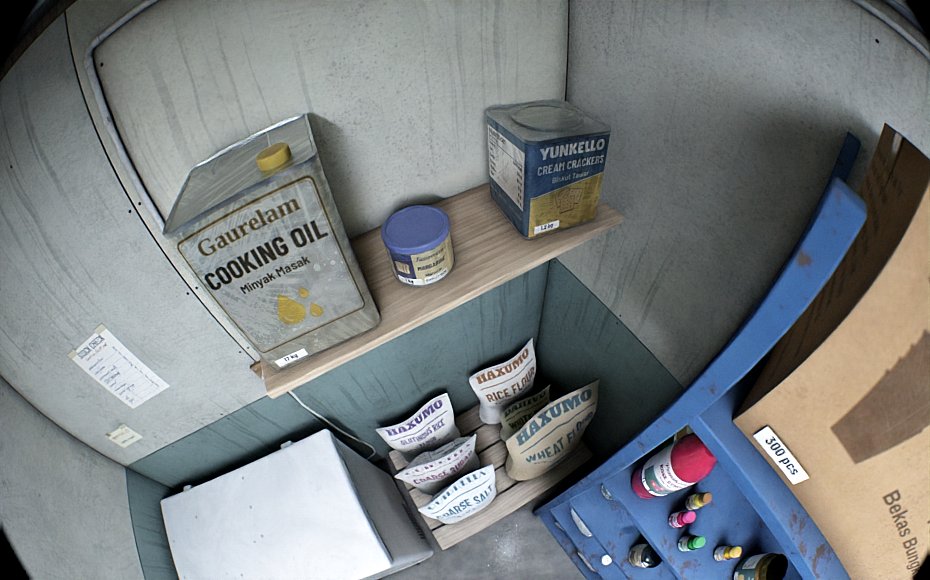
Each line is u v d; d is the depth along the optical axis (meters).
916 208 0.052
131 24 0.191
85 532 0.294
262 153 0.359
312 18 0.404
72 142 0.228
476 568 1.348
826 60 0.197
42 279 0.278
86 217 0.329
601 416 1.431
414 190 0.785
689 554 0.424
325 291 0.492
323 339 0.557
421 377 1.367
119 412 0.599
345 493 0.903
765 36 0.277
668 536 0.460
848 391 0.133
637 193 0.764
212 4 0.277
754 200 0.477
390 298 0.650
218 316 0.683
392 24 0.486
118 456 0.660
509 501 1.487
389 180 0.731
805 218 0.382
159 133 0.367
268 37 0.385
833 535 0.130
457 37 0.565
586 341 1.301
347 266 0.484
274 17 0.364
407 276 0.646
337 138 0.598
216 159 0.404
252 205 0.345
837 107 0.226
